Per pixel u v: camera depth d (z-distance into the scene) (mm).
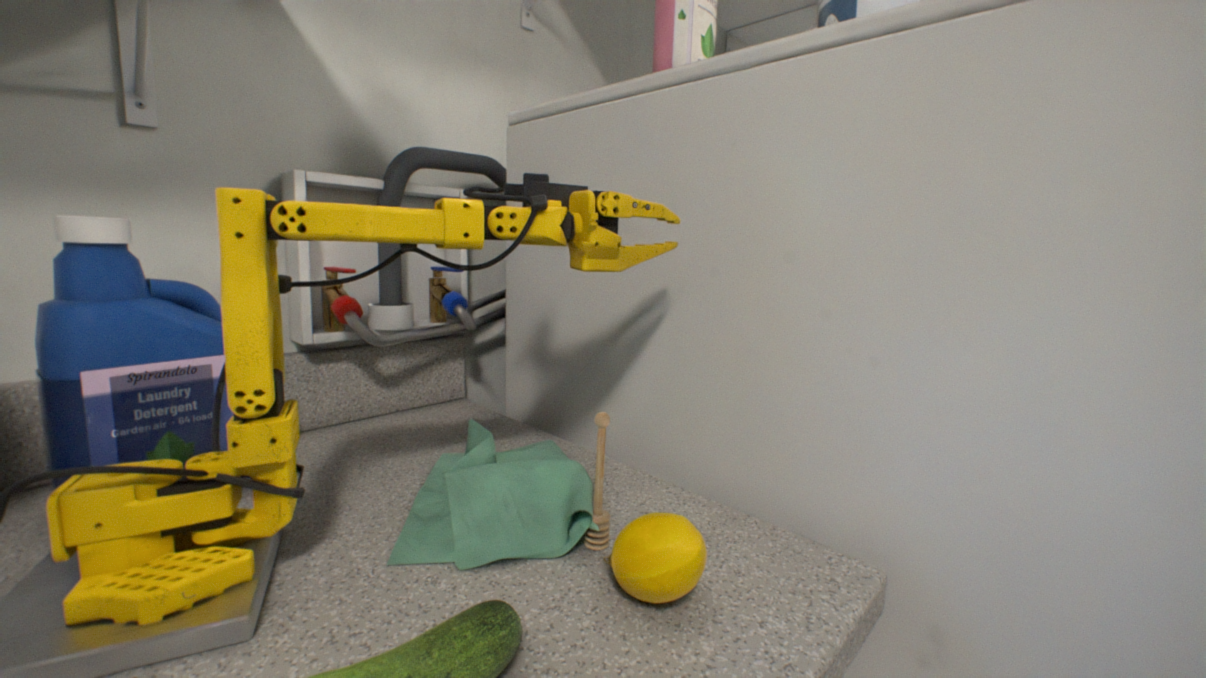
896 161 393
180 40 529
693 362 536
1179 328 299
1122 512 322
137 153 516
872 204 407
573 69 908
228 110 565
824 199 432
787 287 460
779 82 450
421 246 737
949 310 377
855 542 436
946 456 385
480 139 792
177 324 429
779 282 465
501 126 816
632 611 339
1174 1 291
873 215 407
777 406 475
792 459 469
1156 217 302
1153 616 316
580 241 421
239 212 309
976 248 363
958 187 367
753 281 482
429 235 355
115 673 279
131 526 311
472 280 811
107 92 496
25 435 469
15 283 468
